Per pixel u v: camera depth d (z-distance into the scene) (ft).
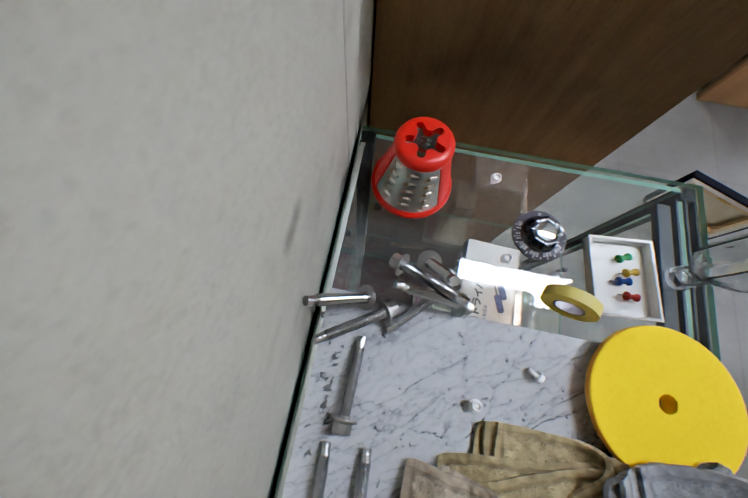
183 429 0.375
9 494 0.183
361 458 1.007
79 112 0.179
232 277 0.425
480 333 1.141
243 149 0.383
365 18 1.055
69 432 0.216
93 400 0.231
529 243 1.225
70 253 0.191
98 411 0.238
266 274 0.565
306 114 0.611
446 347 1.127
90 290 0.210
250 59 0.357
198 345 0.370
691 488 0.897
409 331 1.142
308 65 0.564
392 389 1.088
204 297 0.361
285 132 0.516
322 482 0.974
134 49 0.206
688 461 0.974
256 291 0.531
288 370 0.951
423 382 1.095
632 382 1.036
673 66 1.163
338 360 1.113
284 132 0.511
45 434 0.198
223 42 0.300
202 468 0.454
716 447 0.985
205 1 0.264
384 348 1.125
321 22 0.589
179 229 0.291
